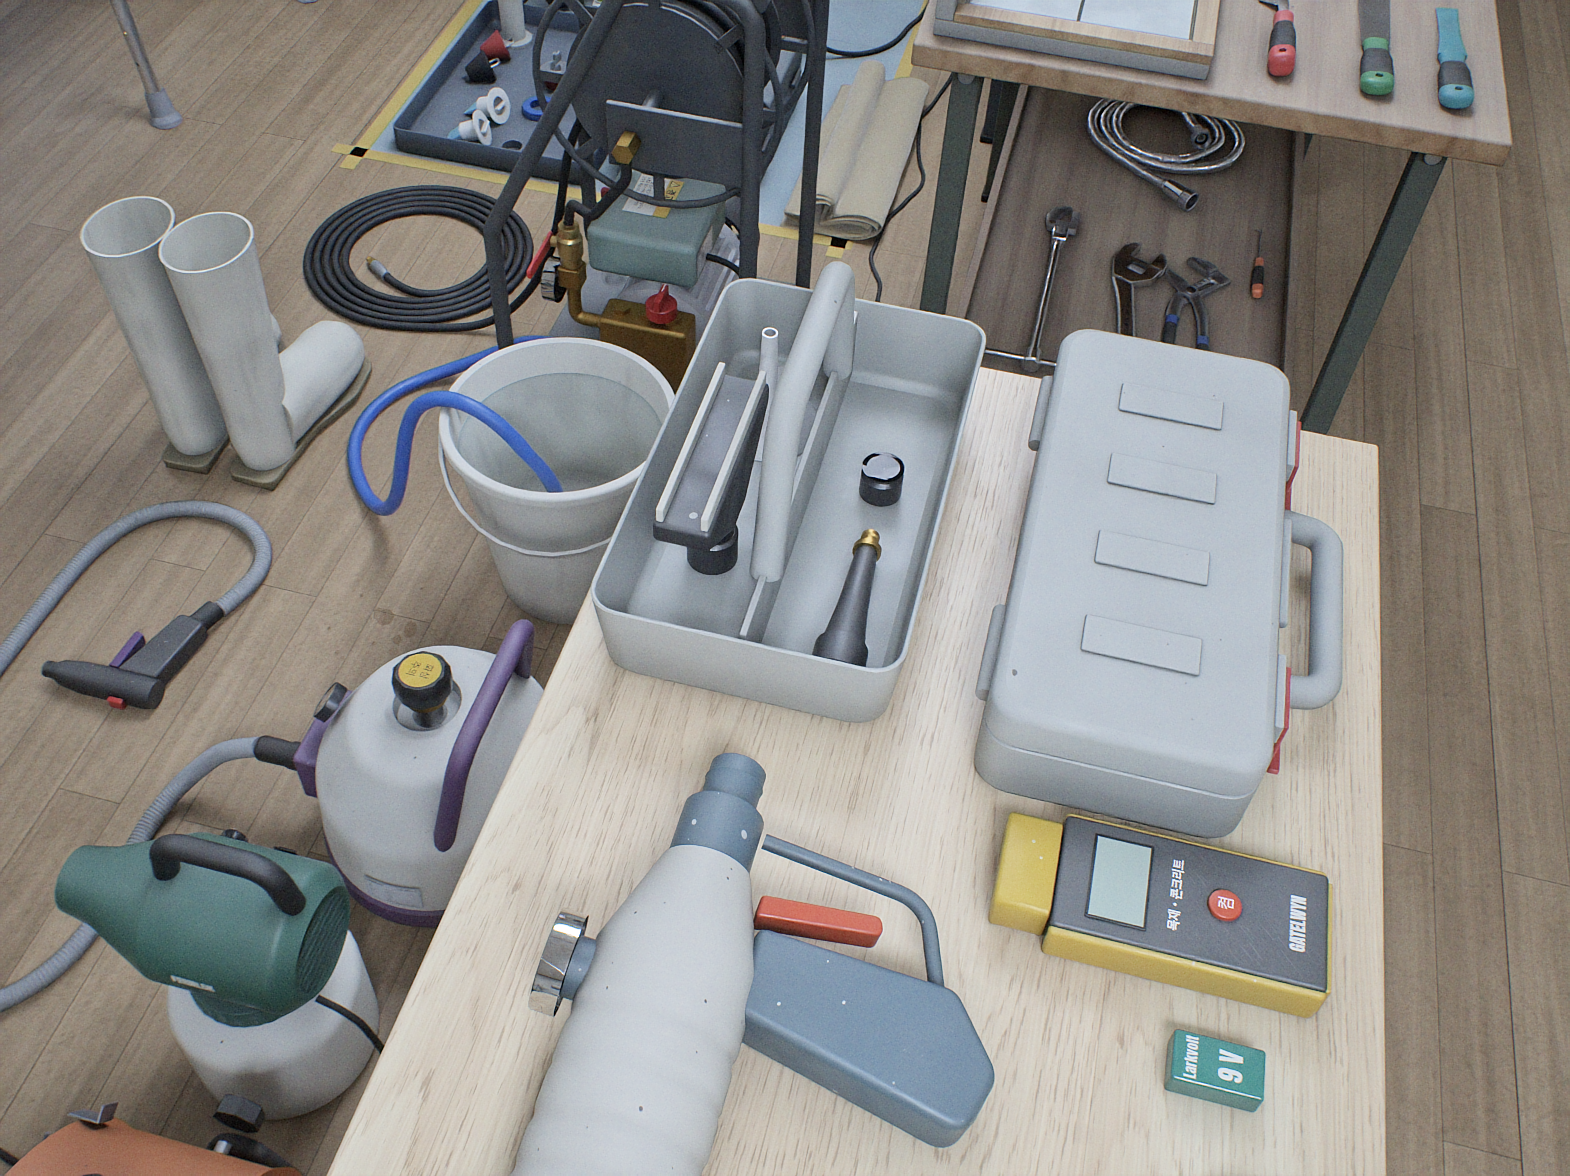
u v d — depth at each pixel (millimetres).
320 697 1758
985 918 738
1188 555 803
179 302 1756
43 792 1659
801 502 877
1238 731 732
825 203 2327
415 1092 670
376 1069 676
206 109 2533
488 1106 667
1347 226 2454
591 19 1711
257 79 2599
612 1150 582
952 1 1368
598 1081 601
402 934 1567
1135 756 732
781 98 1725
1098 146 2066
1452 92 1339
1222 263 1914
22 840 1620
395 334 2181
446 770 1382
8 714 1724
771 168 2490
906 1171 656
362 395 2095
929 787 786
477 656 1535
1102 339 920
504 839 755
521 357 1774
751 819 710
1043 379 929
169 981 1270
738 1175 652
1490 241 2444
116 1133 1126
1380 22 1437
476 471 1632
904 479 929
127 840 1625
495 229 1847
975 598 872
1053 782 764
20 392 2069
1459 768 1761
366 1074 1469
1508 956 1605
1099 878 725
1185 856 736
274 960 1234
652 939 641
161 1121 1431
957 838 767
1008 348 1788
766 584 809
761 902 693
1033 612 775
